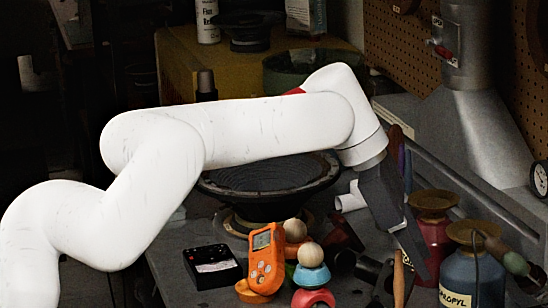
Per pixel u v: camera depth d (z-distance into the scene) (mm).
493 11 1823
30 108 6390
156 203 1097
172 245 2071
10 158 5450
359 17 2724
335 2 2901
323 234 2085
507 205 1715
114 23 3137
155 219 1101
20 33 6541
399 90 2519
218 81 2580
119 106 3225
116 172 1172
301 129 1246
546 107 1759
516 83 1855
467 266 1668
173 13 4087
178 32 2999
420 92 2311
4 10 6463
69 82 5228
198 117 1210
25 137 5808
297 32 2794
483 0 1802
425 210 1794
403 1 2328
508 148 1789
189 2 4441
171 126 1115
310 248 1740
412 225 1499
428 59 2238
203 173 2072
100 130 4015
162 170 1098
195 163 1127
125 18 4375
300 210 2100
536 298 1674
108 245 1066
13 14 6488
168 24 4086
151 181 1091
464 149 1847
